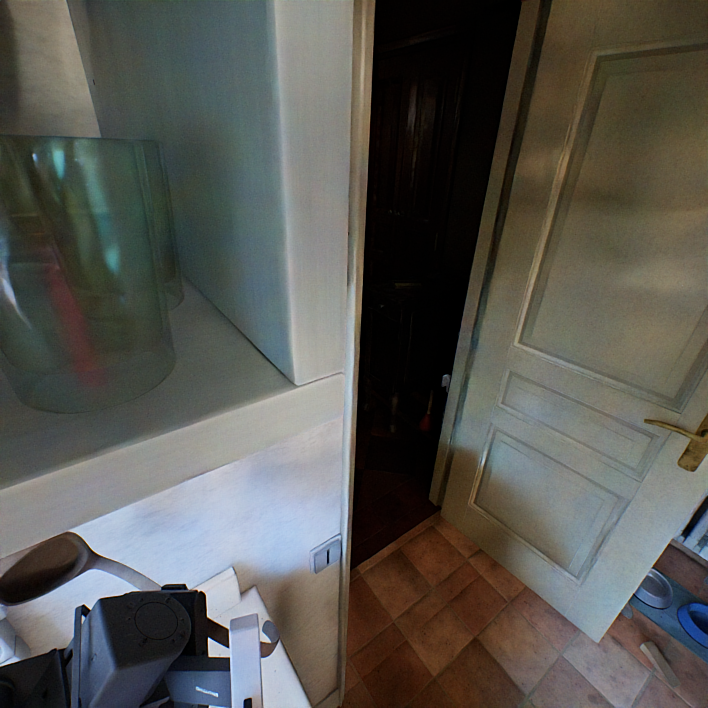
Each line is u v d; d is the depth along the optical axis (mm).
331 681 1171
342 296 102
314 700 1155
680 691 1323
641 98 884
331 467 718
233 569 658
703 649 1435
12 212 316
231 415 97
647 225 946
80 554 422
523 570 1606
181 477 96
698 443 999
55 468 78
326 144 82
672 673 1358
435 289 2197
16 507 76
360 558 1713
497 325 1346
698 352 955
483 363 1440
